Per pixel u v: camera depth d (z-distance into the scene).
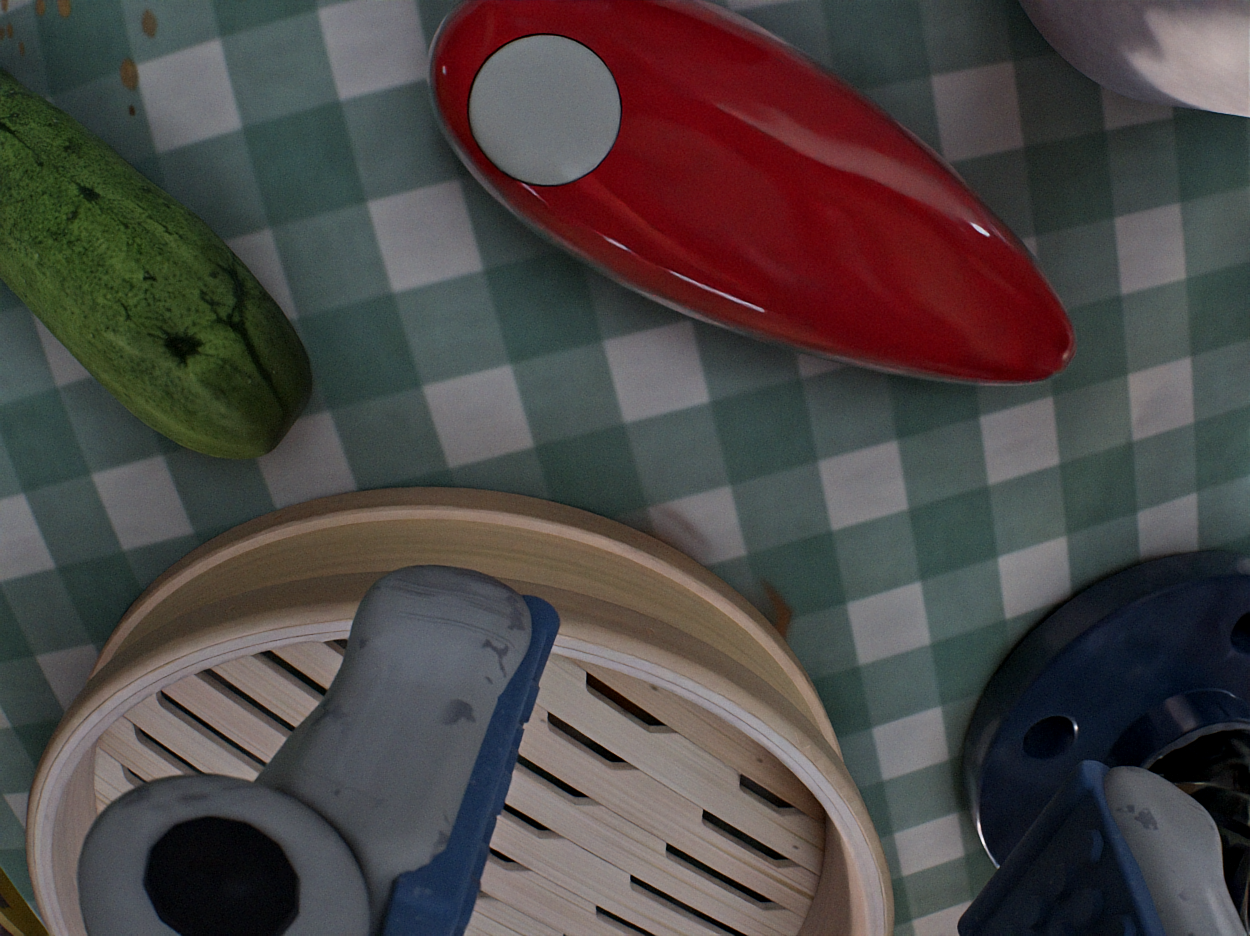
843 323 0.241
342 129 0.237
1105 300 0.304
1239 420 0.330
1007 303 0.256
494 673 0.061
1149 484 0.328
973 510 0.314
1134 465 0.324
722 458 0.288
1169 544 0.338
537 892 0.295
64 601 0.249
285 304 0.245
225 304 0.207
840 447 0.296
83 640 0.254
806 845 0.315
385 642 0.060
